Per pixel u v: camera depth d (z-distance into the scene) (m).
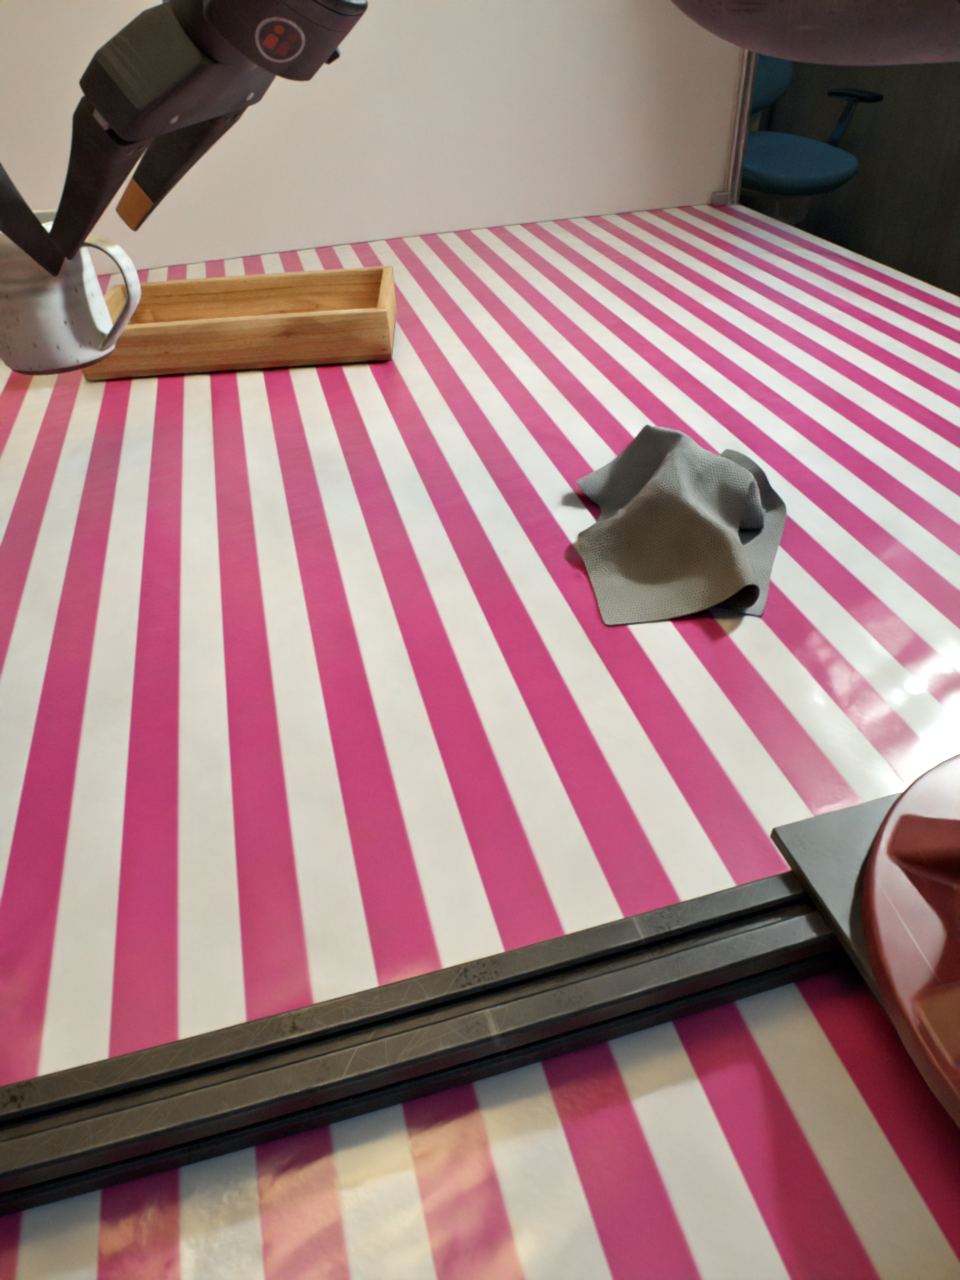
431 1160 0.269
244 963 0.326
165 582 0.534
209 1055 0.269
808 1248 0.245
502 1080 0.288
